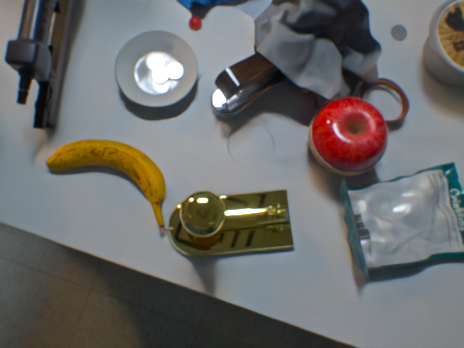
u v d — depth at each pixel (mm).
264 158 642
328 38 629
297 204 632
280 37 586
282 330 1307
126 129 639
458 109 676
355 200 592
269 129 652
